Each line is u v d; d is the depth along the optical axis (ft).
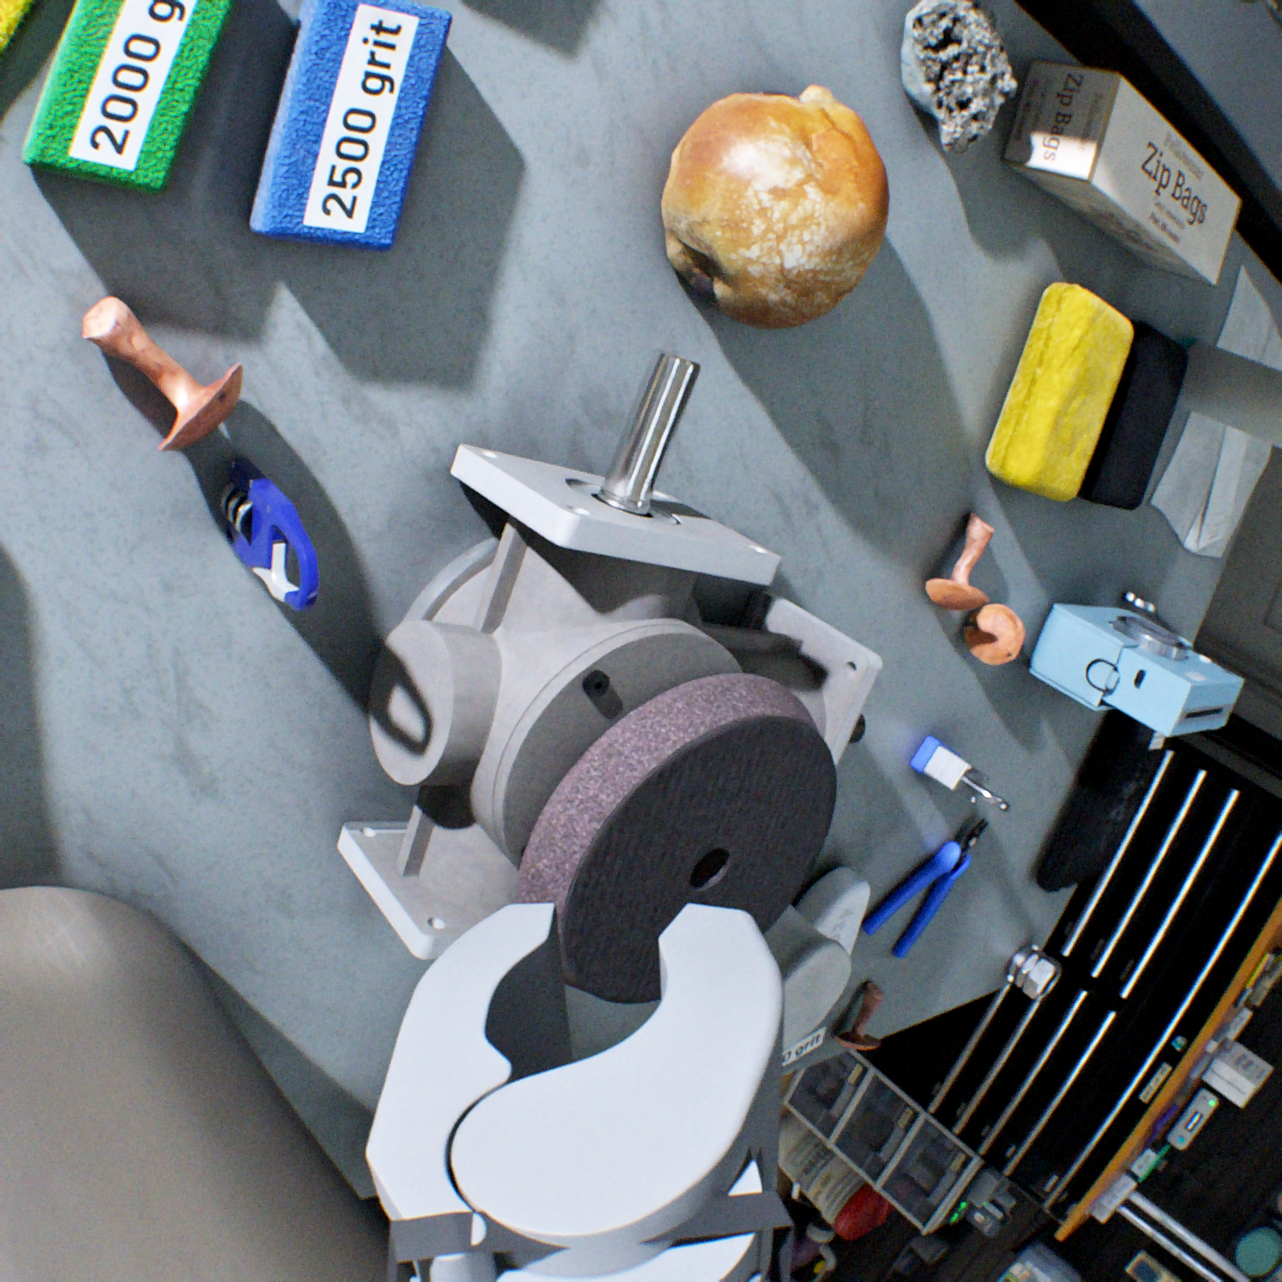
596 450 1.452
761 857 1.435
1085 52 2.016
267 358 1.112
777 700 1.351
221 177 0.983
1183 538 2.792
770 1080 0.649
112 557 1.092
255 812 1.356
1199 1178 7.753
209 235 1.006
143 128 0.847
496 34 1.088
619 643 1.232
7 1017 0.922
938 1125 8.371
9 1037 0.895
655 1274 0.512
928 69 1.421
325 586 1.285
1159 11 1.683
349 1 0.908
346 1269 0.763
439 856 1.369
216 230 1.008
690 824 1.306
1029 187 1.764
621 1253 0.508
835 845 2.292
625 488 1.307
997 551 2.189
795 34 1.327
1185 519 2.750
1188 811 6.873
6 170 0.834
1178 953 6.861
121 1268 0.657
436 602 1.359
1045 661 2.411
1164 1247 7.623
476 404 1.307
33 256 0.894
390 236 1.065
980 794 2.221
